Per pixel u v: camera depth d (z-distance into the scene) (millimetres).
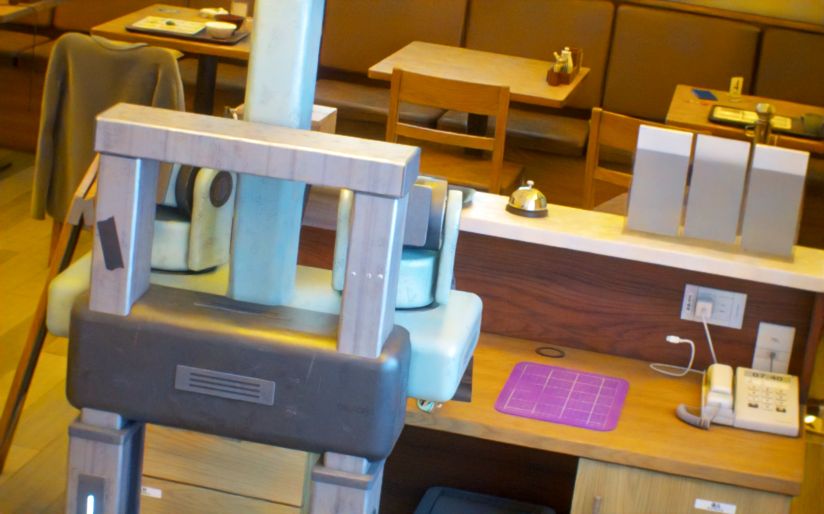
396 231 2489
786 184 3531
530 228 3590
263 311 2604
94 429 2596
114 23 6961
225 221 2776
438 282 2731
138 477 2701
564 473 3823
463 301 2798
